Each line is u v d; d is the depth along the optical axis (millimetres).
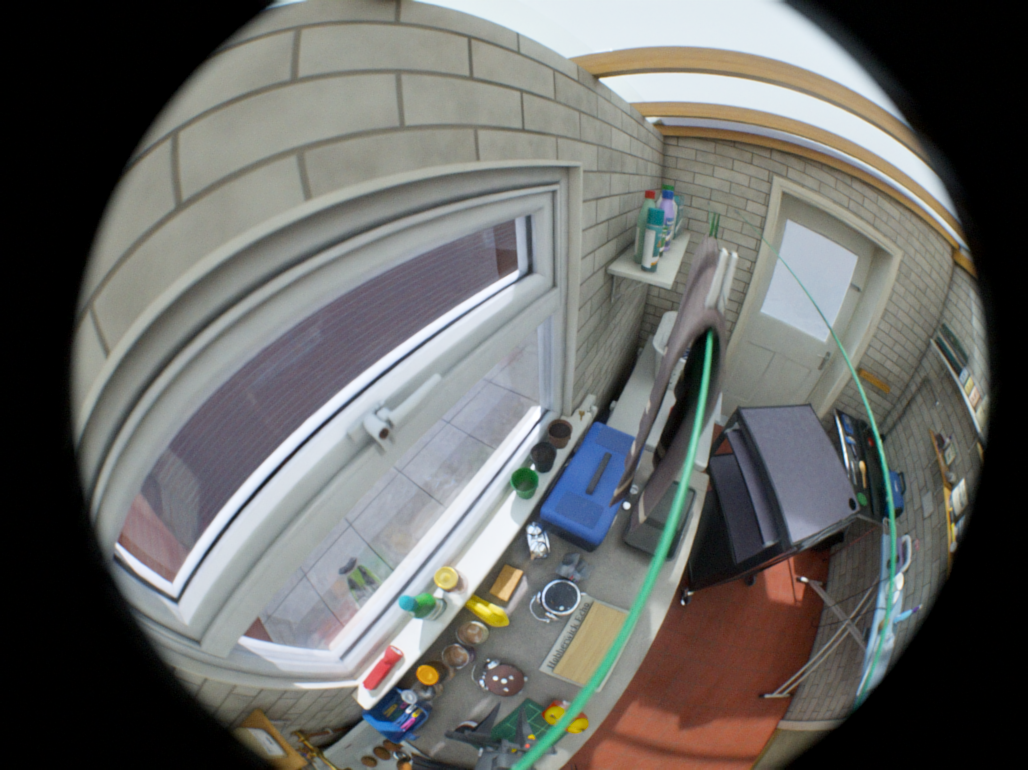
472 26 142
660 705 751
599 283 859
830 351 1338
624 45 273
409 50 125
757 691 569
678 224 1193
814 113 233
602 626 616
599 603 685
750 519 1007
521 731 198
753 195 1026
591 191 590
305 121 108
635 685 900
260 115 69
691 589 1172
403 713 380
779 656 706
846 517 537
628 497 961
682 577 1377
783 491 729
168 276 68
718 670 826
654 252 784
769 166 847
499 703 245
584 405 1166
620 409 1356
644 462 1064
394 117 173
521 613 685
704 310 199
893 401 863
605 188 653
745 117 493
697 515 869
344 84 109
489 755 140
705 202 1235
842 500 610
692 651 987
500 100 259
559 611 639
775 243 1257
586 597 704
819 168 627
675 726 592
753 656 804
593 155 530
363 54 96
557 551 836
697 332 192
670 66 276
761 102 366
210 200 77
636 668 511
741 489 1134
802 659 576
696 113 599
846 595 641
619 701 833
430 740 313
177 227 59
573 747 313
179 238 65
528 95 289
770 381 1832
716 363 235
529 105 303
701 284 259
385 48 106
